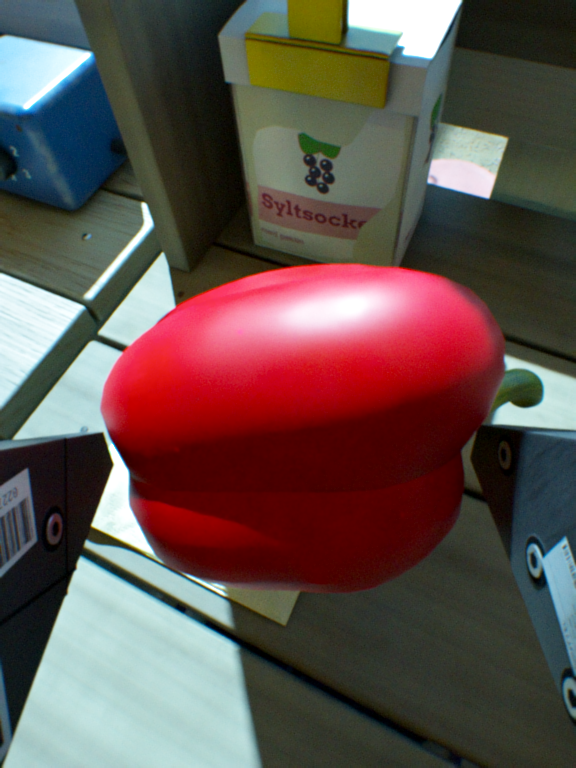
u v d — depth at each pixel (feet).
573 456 0.251
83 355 1.055
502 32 0.894
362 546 0.312
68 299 1.174
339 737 0.699
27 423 0.982
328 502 0.311
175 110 0.898
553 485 0.272
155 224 1.052
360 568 0.320
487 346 0.295
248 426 0.301
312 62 0.751
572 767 0.663
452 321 0.287
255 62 0.787
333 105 0.822
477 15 0.891
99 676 0.755
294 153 0.923
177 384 0.314
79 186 1.219
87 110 1.158
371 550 0.313
